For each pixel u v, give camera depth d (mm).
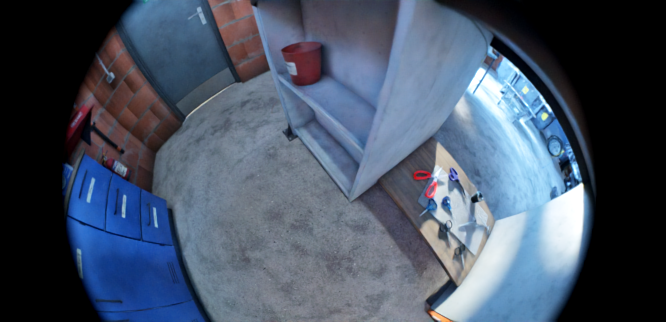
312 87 450
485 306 205
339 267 650
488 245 453
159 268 365
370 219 736
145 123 705
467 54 166
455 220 548
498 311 137
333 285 614
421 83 183
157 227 501
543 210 176
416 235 689
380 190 794
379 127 231
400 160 652
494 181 782
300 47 391
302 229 726
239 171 866
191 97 1074
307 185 817
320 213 756
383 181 641
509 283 179
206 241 689
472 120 1054
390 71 141
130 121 514
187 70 805
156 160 986
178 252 623
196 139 1023
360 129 367
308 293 599
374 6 158
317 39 369
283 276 633
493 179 790
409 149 581
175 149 1008
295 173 847
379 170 515
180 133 1097
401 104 207
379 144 297
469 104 1174
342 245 692
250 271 636
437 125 598
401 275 614
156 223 506
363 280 618
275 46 383
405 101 206
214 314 499
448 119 1029
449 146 909
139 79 363
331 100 416
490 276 298
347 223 733
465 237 510
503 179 784
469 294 327
